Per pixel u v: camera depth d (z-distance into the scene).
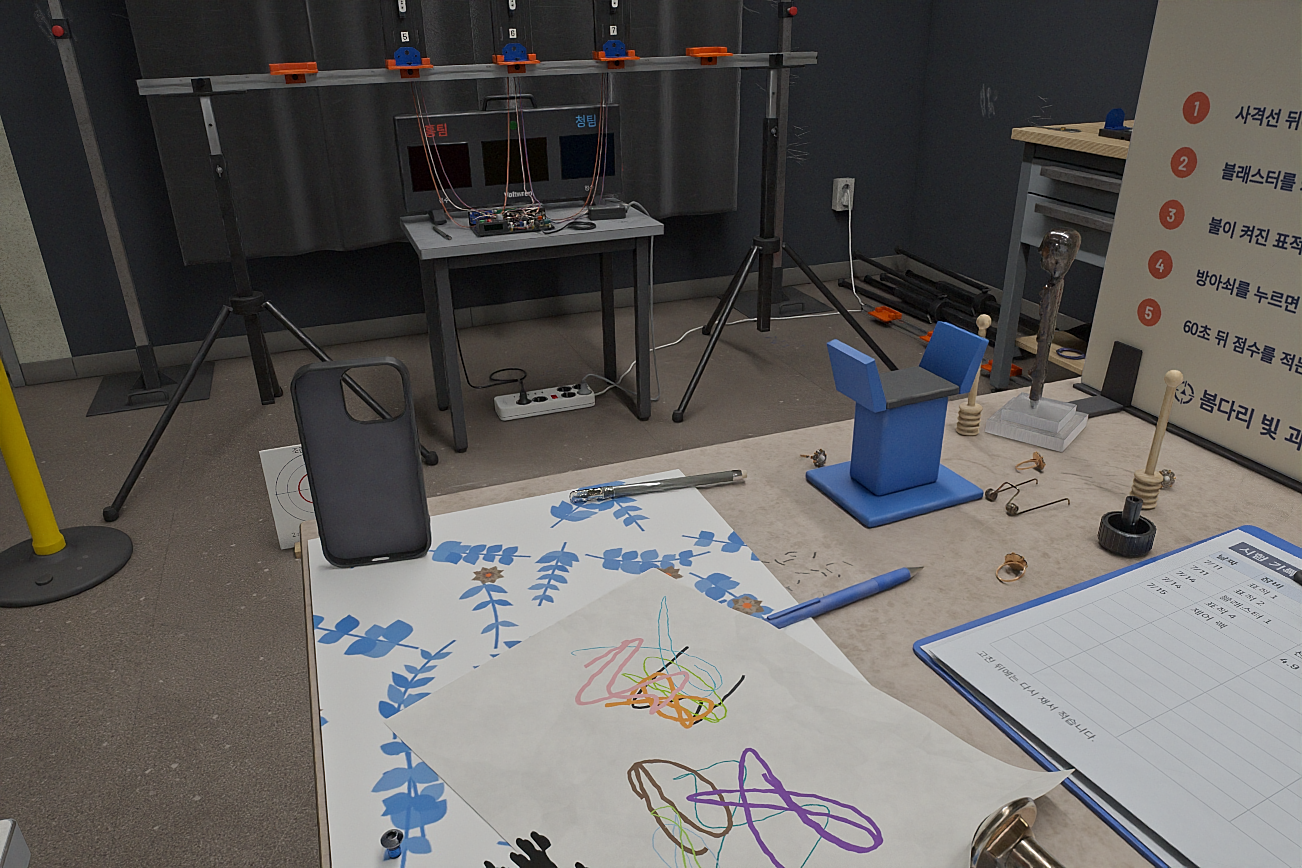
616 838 0.428
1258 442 0.754
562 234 2.267
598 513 0.703
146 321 2.989
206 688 1.604
